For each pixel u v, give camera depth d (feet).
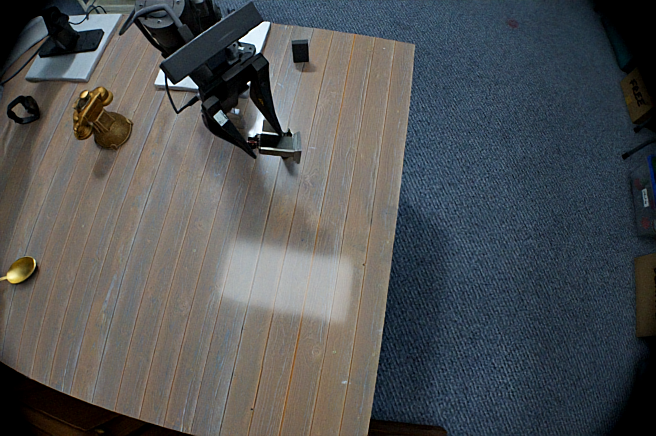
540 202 4.527
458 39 5.338
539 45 5.379
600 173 4.684
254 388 1.746
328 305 1.873
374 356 1.800
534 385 3.843
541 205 4.515
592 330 4.028
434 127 4.830
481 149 4.743
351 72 2.321
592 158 4.754
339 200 2.050
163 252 1.945
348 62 2.346
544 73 5.194
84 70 2.275
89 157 2.117
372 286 1.906
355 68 2.331
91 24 2.417
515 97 5.025
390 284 4.186
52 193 2.043
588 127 4.915
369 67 2.336
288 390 1.746
